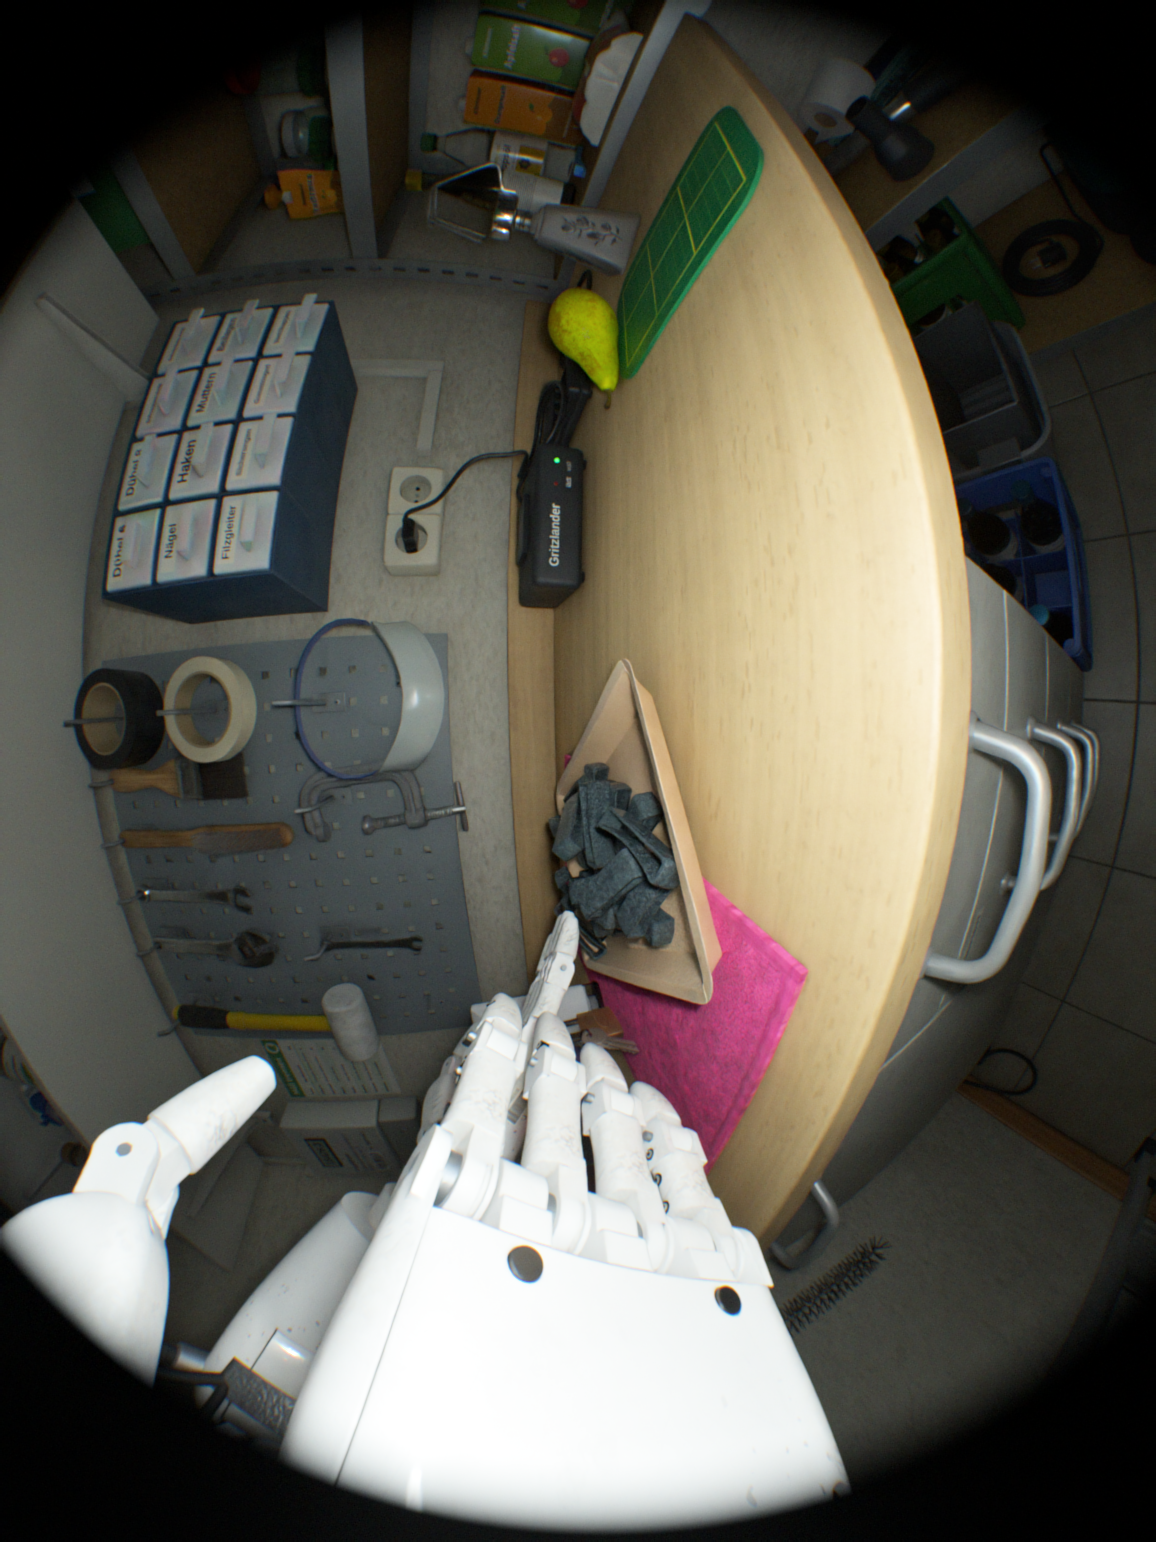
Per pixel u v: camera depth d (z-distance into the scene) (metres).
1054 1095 0.322
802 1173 0.098
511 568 0.438
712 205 0.088
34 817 0.170
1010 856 0.204
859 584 0.091
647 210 0.141
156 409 0.156
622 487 0.242
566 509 0.311
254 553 0.231
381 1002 0.432
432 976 0.456
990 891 0.191
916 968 0.090
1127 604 0.295
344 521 0.372
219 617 0.316
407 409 0.371
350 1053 0.349
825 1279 0.223
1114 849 0.338
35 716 0.176
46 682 0.189
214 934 0.354
